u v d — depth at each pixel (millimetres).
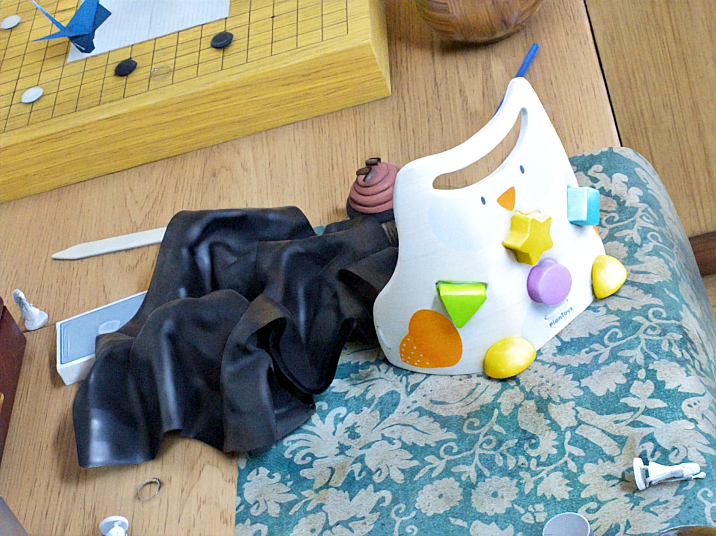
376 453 1078
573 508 988
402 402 1108
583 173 1232
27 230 1426
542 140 1069
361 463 1075
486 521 1002
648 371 1051
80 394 1138
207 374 1142
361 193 1218
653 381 1043
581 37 1382
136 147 1434
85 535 1108
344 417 1115
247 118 1417
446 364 1105
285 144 1400
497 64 1391
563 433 1038
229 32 1440
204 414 1149
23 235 1422
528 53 1376
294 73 1387
